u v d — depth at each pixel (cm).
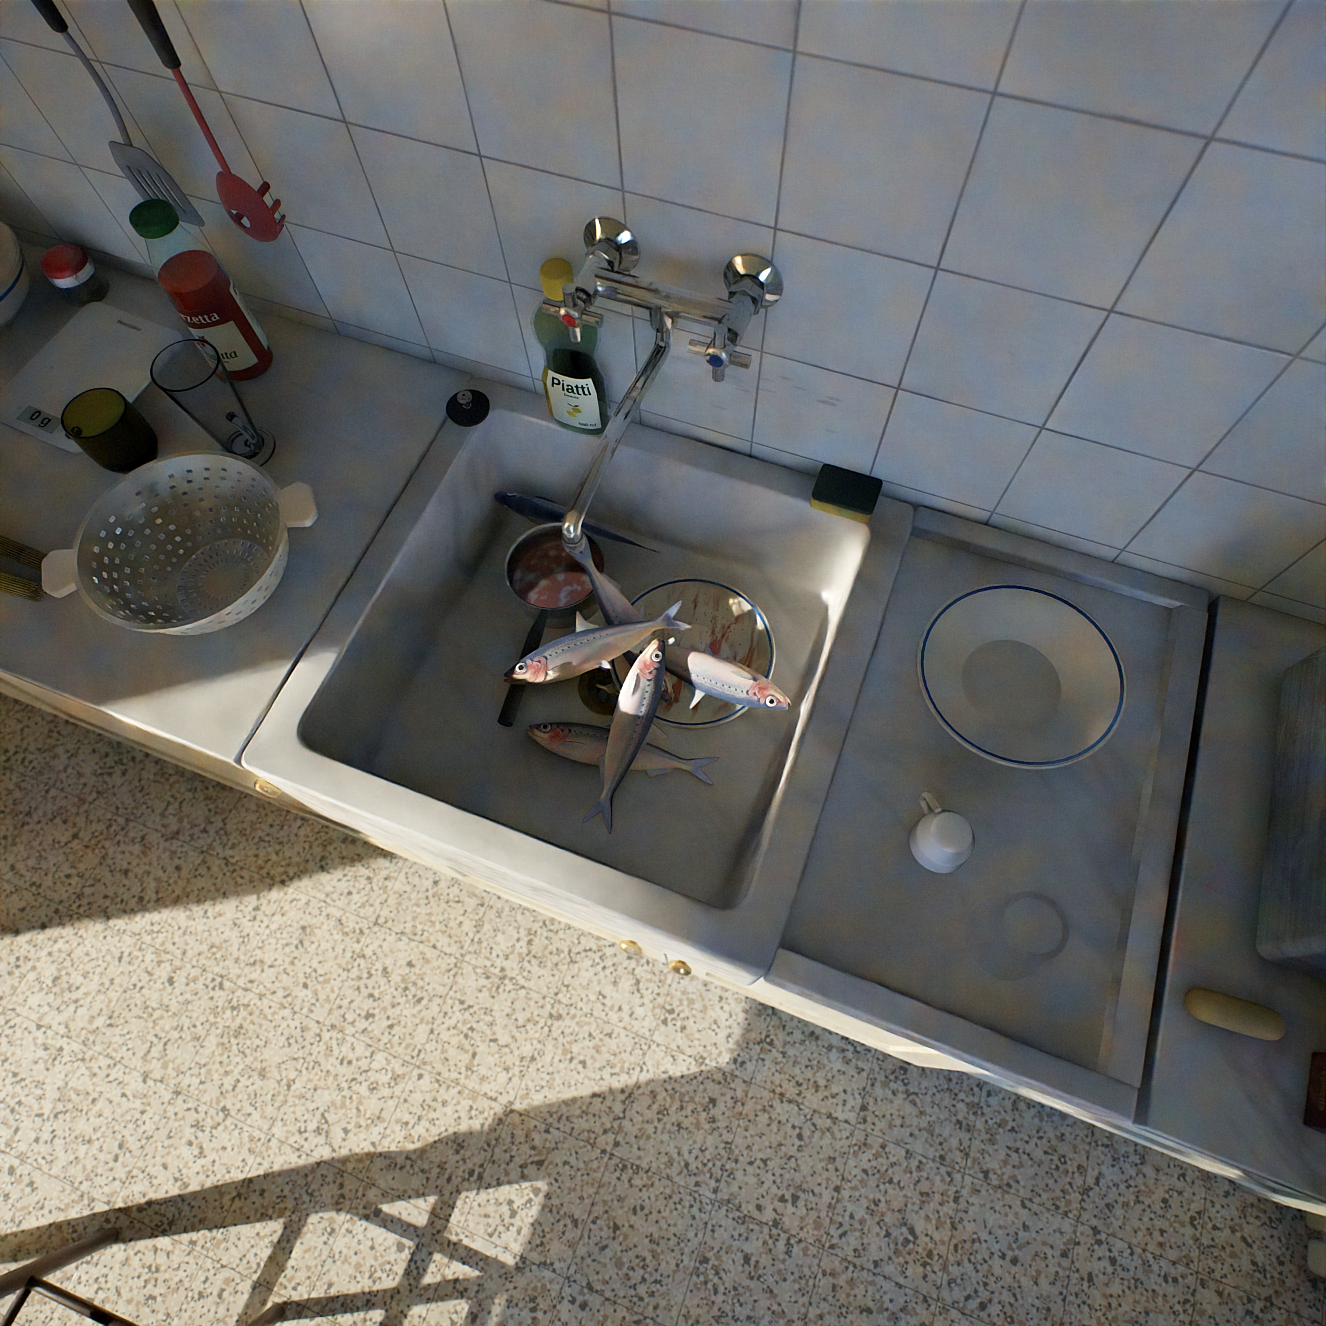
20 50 91.3
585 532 114.2
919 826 84.9
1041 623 94.4
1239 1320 139.6
